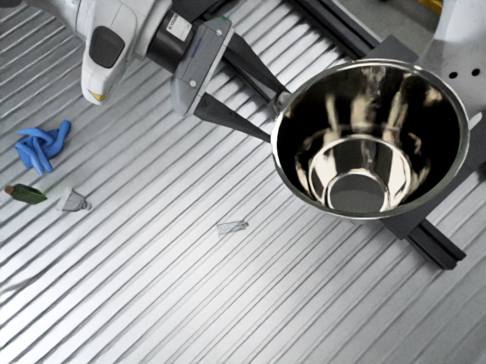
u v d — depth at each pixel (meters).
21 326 0.598
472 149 0.614
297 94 0.356
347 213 0.292
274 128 0.347
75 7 0.272
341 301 0.599
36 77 0.714
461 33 0.360
